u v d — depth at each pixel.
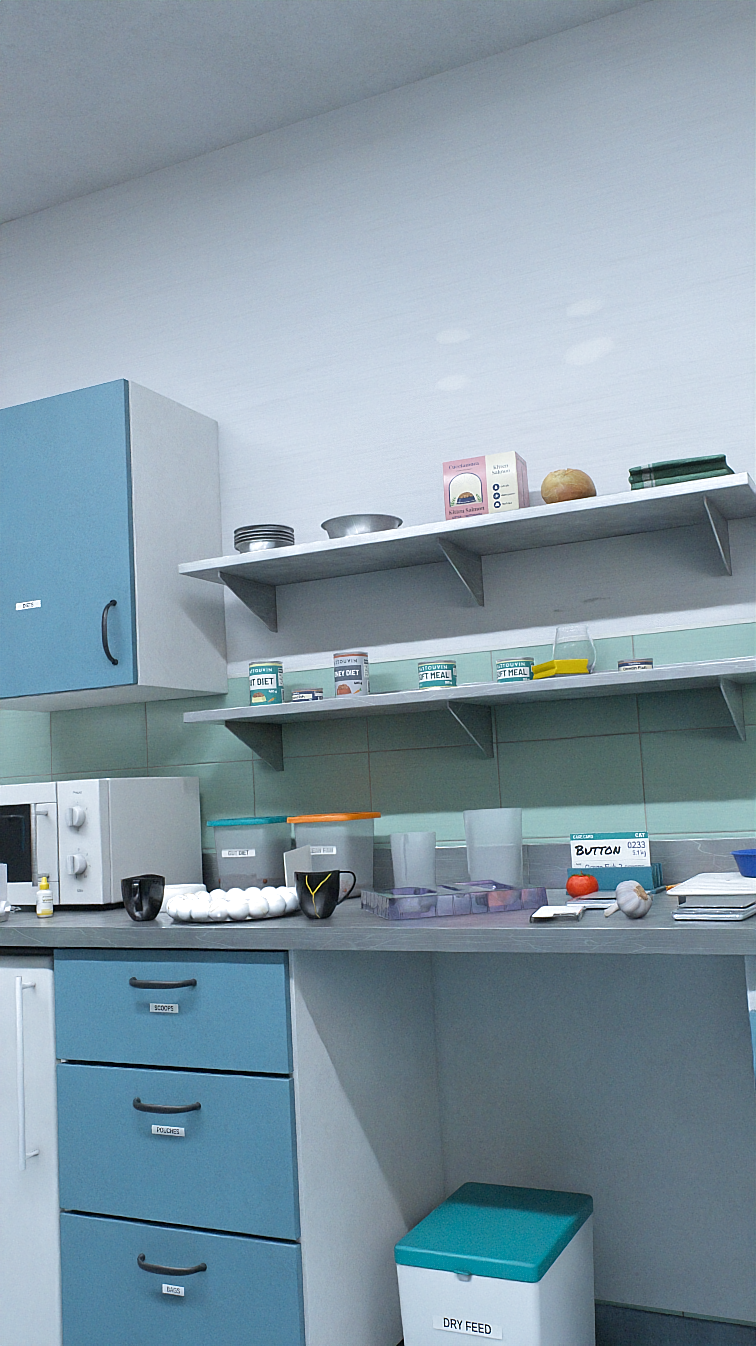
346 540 2.282
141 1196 1.976
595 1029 2.244
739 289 2.244
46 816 2.399
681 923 1.649
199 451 2.681
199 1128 1.934
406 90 2.599
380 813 2.420
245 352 2.741
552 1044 2.280
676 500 2.040
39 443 2.538
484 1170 2.323
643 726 2.268
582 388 2.370
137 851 2.436
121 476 2.432
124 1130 2.001
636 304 2.332
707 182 2.286
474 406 2.473
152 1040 1.988
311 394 2.653
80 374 2.960
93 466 2.467
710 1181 2.133
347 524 2.348
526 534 2.252
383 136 2.616
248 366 2.735
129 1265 1.977
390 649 2.521
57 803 2.395
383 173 2.610
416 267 2.557
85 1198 2.027
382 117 2.621
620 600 2.305
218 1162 1.914
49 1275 2.066
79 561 2.466
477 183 2.506
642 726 2.269
